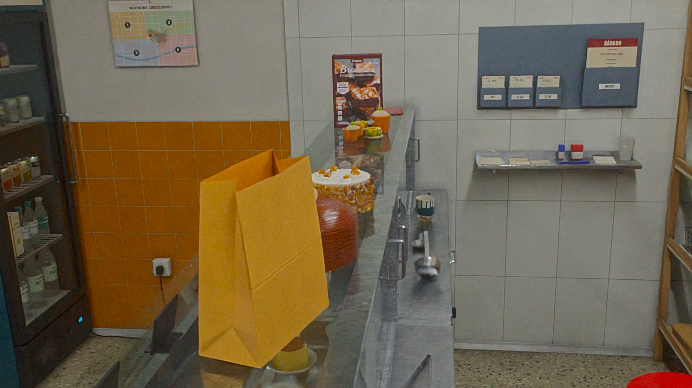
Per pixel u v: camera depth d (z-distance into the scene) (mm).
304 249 1052
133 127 3490
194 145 3475
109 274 3740
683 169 3018
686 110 3056
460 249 3446
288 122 3379
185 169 3516
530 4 3087
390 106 3293
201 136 3456
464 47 3175
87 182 3607
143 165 3540
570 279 3415
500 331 3540
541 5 3083
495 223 3386
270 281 958
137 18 3324
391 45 3214
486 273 3464
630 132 3185
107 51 3405
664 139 3175
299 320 1049
